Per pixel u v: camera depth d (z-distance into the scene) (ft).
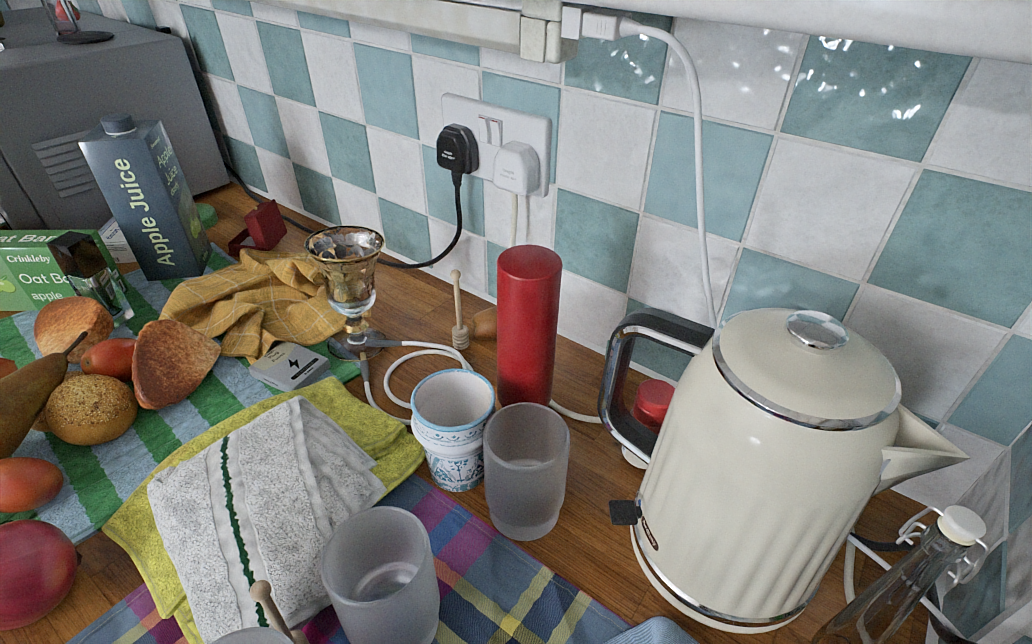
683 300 1.861
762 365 1.063
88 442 1.739
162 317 2.185
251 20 2.506
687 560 1.299
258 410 1.704
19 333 2.223
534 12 1.108
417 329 2.307
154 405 1.801
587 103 1.704
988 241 1.271
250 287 2.445
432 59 1.994
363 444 1.699
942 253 1.338
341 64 2.290
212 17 2.675
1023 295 1.283
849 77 1.271
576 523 1.617
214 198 3.220
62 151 2.573
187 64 2.859
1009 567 1.197
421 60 2.019
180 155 3.002
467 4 1.288
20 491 1.514
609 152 1.745
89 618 1.387
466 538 1.571
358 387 2.037
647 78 1.553
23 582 1.265
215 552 1.304
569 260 2.080
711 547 1.227
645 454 1.504
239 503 1.359
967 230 1.284
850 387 1.019
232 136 3.168
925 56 1.173
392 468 1.704
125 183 2.234
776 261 1.598
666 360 2.043
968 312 1.369
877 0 0.694
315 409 1.654
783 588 1.236
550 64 1.713
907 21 0.687
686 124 1.553
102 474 1.706
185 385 1.908
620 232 1.876
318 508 1.400
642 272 1.905
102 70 2.582
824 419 0.984
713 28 1.389
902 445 1.106
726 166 1.546
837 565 1.530
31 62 2.377
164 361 1.897
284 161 2.951
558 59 1.135
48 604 1.310
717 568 1.243
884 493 1.716
